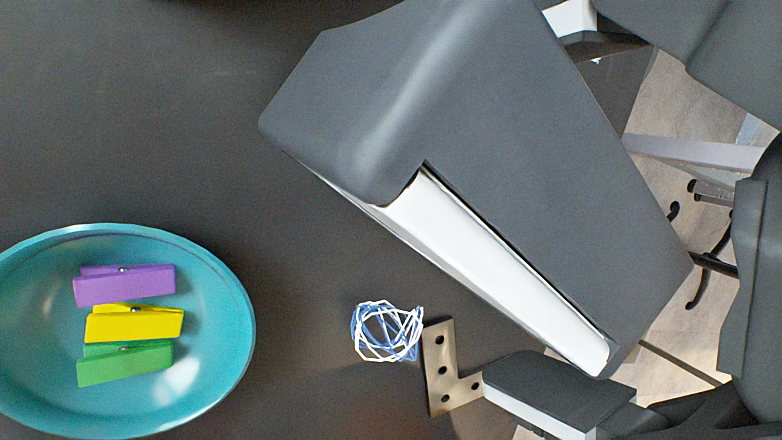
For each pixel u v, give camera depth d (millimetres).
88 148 138
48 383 148
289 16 150
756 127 1011
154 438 184
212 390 168
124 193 147
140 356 156
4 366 137
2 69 123
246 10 143
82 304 138
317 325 199
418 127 64
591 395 110
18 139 130
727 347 70
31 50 125
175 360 171
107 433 153
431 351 231
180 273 160
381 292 208
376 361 222
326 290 195
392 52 72
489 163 71
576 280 92
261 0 144
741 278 65
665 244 102
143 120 142
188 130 148
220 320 169
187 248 142
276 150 164
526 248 82
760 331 65
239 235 169
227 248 169
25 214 137
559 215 83
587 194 84
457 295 230
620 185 88
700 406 95
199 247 144
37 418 141
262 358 193
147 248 148
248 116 155
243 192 164
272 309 186
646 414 103
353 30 112
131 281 145
